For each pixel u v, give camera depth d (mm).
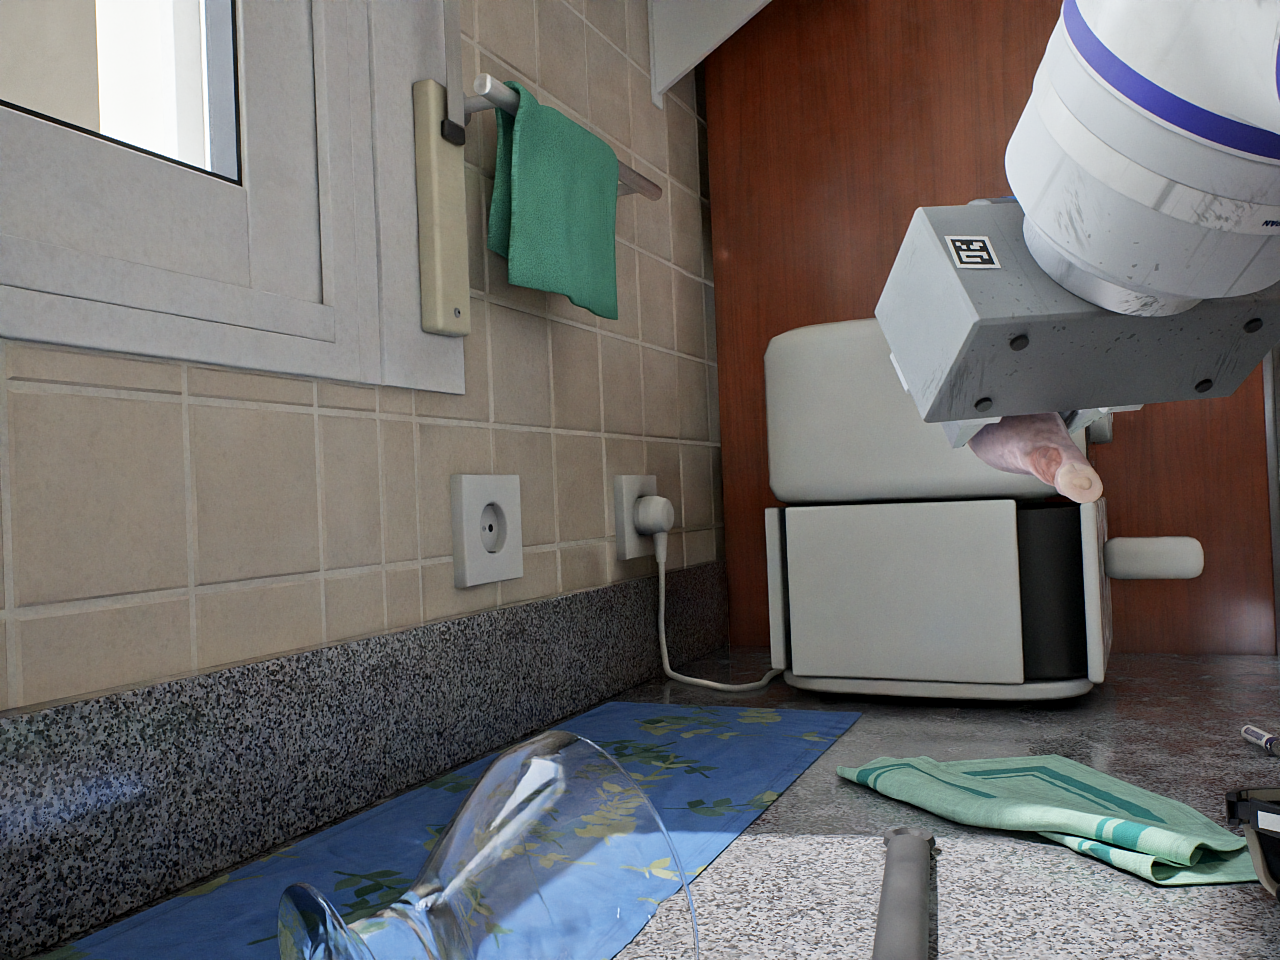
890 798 605
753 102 1235
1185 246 296
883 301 391
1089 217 305
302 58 654
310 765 590
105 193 518
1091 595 801
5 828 427
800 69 1211
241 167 608
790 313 1217
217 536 563
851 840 536
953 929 423
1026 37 1111
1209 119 266
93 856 463
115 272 507
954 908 444
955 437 416
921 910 421
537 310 901
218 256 583
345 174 668
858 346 863
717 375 1315
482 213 827
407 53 731
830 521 876
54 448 478
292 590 613
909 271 368
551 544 906
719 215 1252
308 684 592
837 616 874
